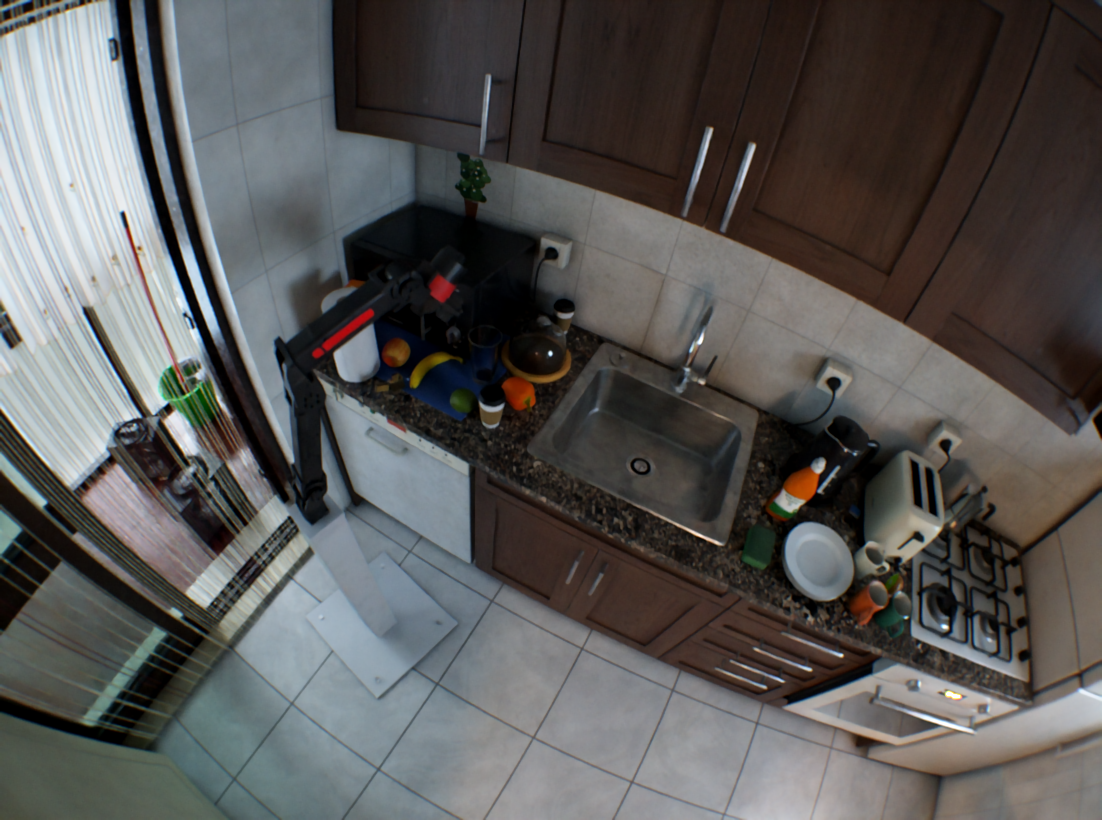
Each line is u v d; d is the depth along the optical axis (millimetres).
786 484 1026
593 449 1396
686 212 757
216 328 1084
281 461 1535
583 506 1061
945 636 846
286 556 1574
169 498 1479
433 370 1293
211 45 599
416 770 1260
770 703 1386
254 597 1548
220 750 1128
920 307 666
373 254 1223
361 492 1815
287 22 715
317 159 1031
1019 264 515
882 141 548
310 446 819
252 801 1035
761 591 952
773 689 1302
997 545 1074
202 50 589
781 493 1048
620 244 1260
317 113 947
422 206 1431
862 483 1207
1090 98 278
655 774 1333
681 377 1333
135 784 677
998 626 831
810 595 926
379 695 1416
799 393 1267
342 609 1614
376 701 1408
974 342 636
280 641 1481
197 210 830
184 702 1204
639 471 1360
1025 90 349
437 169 1365
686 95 663
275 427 1386
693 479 1364
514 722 1435
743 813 1216
